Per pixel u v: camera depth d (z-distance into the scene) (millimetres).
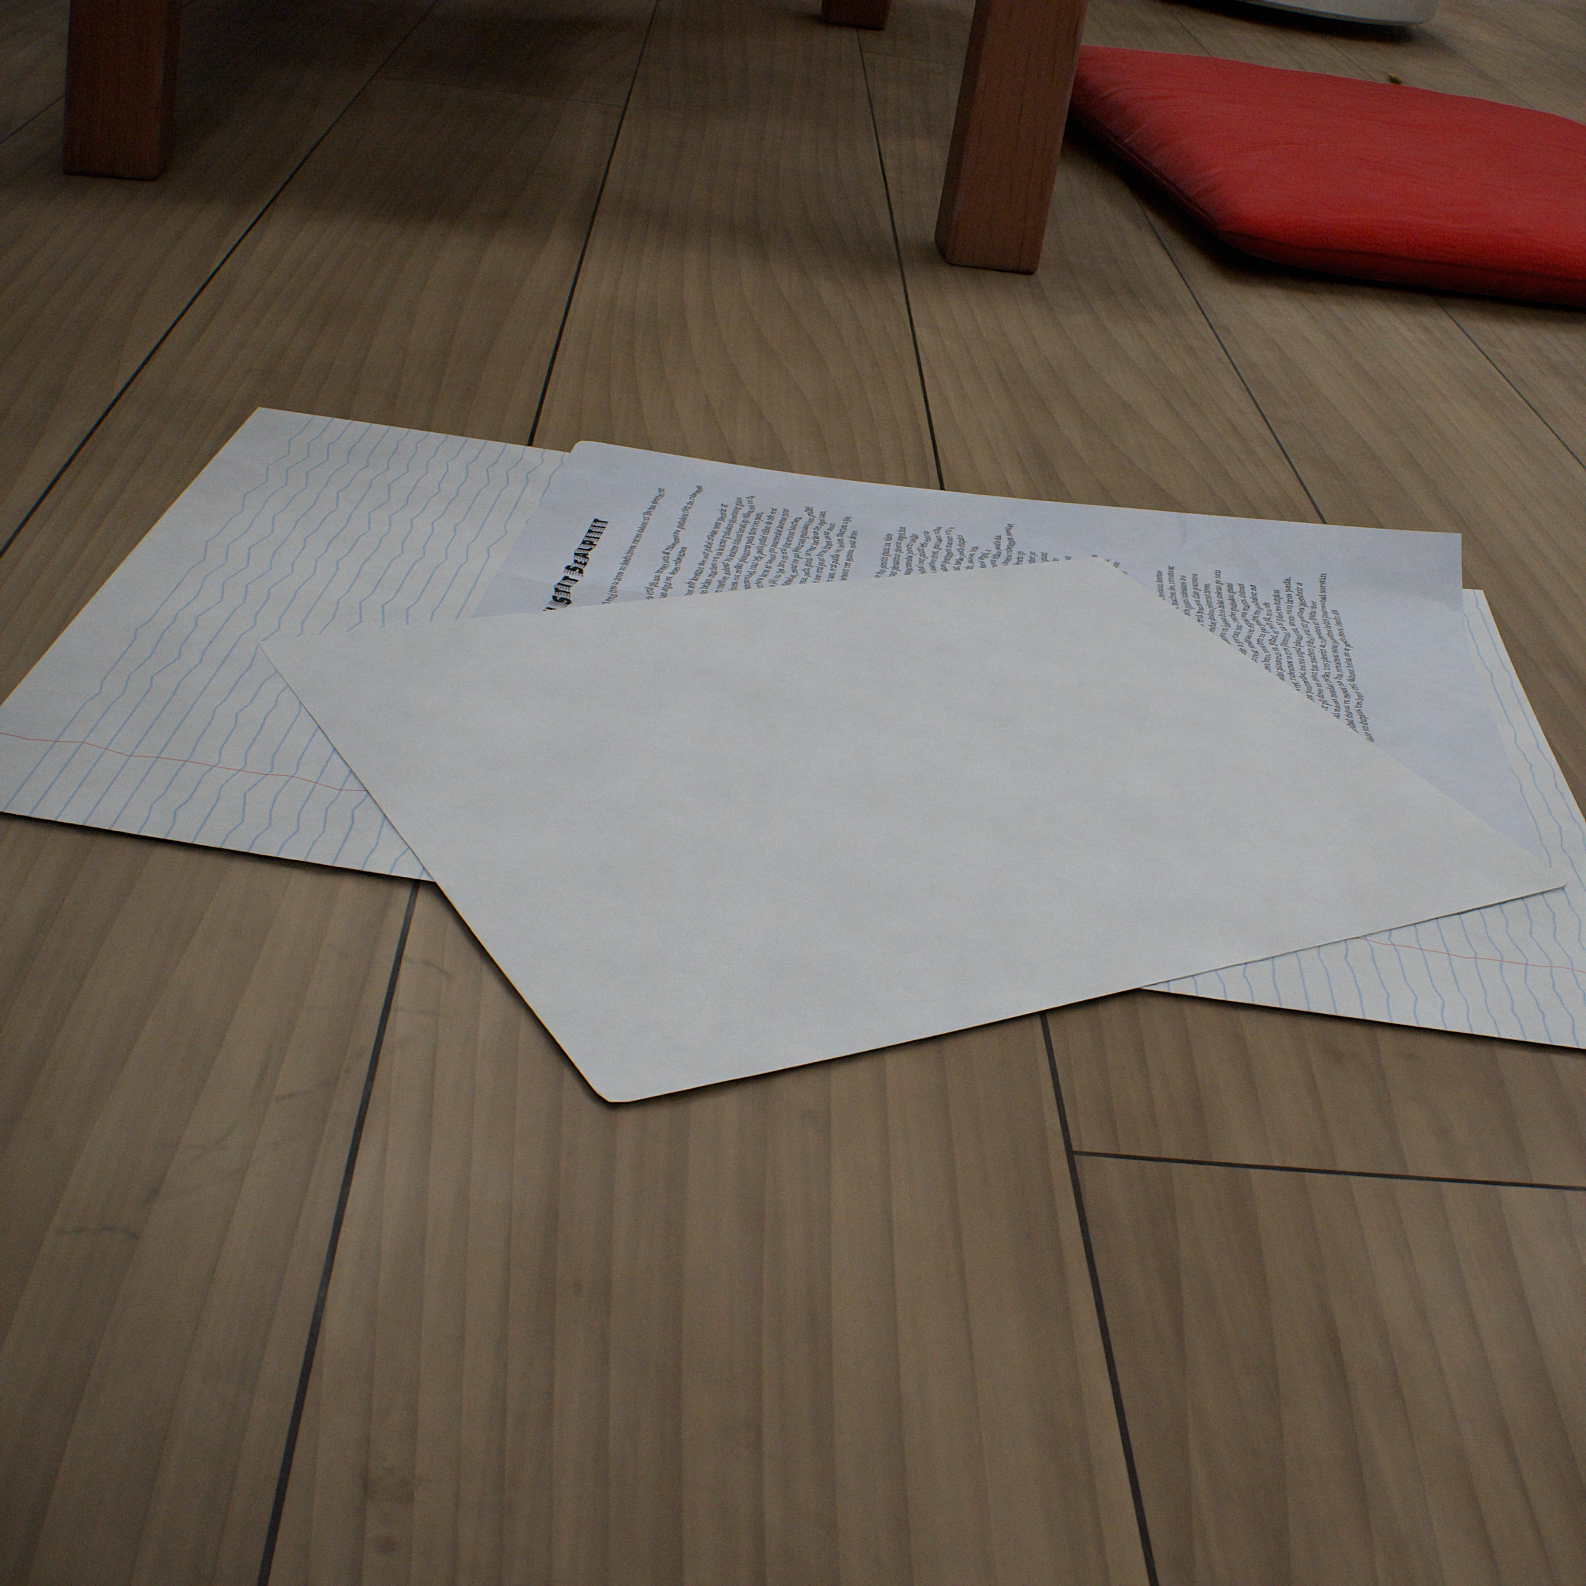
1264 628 740
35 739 538
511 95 1241
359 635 618
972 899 556
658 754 590
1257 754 656
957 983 522
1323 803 636
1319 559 781
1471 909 599
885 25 1614
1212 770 641
